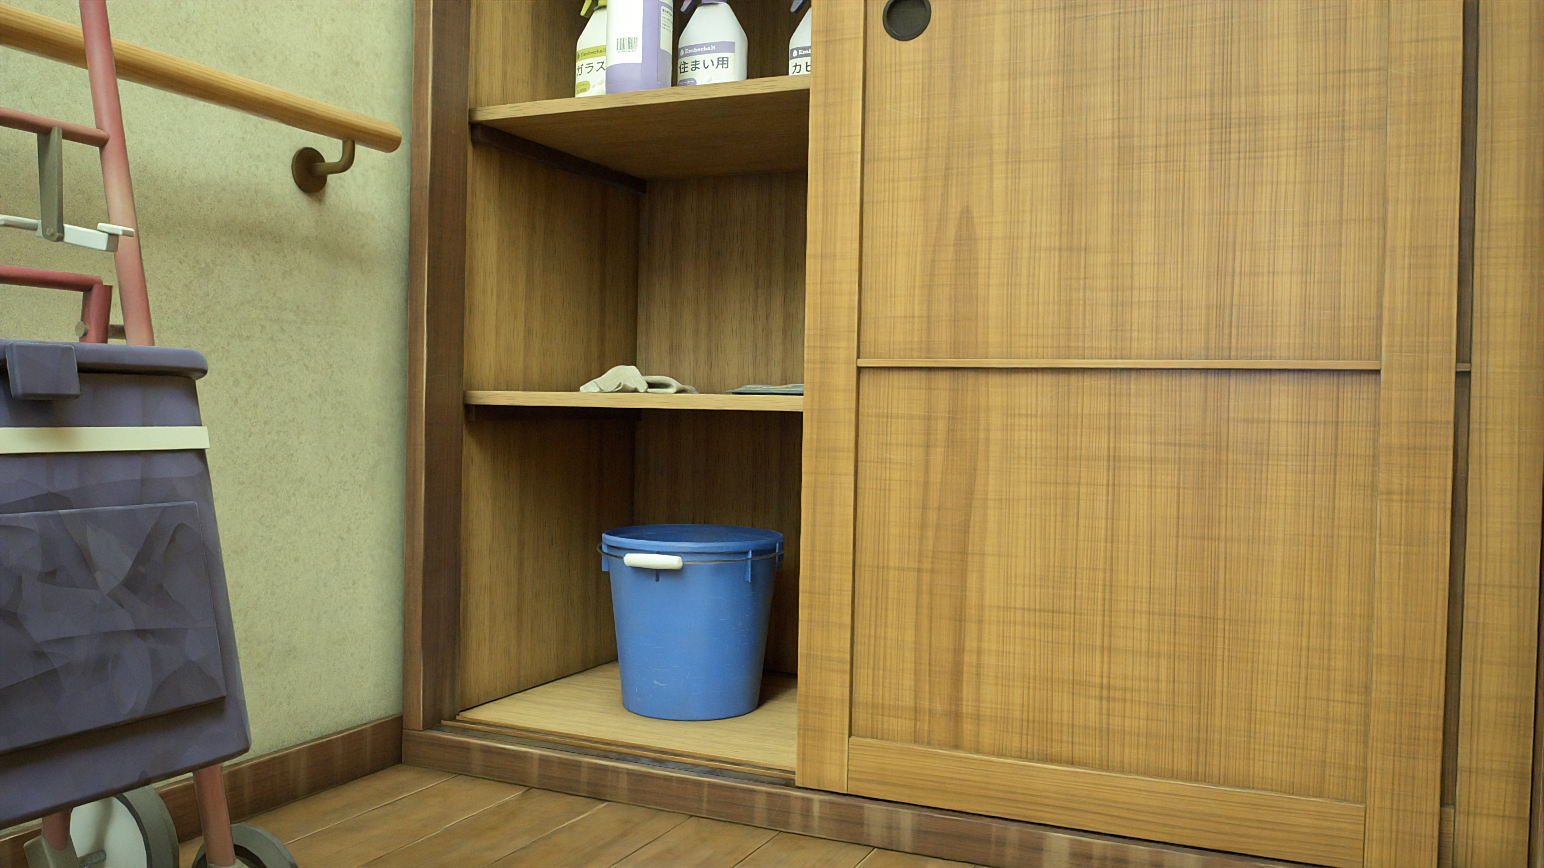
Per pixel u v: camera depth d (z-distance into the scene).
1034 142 1.328
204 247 1.372
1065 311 1.316
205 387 1.379
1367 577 1.197
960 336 1.364
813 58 1.421
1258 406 1.238
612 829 1.427
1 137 1.154
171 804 1.331
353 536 1.598
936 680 1.379
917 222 1.383
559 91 1.953
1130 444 1.290
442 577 1.684
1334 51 1.205
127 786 0.779
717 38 1.776
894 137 1.394
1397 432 1.175
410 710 1.657
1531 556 1.156
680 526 1.977
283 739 1.496
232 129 1.402
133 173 1.286
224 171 1.394
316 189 1.515
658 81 1.688
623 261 2.143
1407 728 1.173
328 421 1.552
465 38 1.696
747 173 2.090
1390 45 1.174
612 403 1.648
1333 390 1.209
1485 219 1.170
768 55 2.082
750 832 1.428
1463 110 1.186
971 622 1.362
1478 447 1.174
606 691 1.923
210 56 1.371
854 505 1.410
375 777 1.602
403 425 1.679
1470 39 1.183
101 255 1.255
